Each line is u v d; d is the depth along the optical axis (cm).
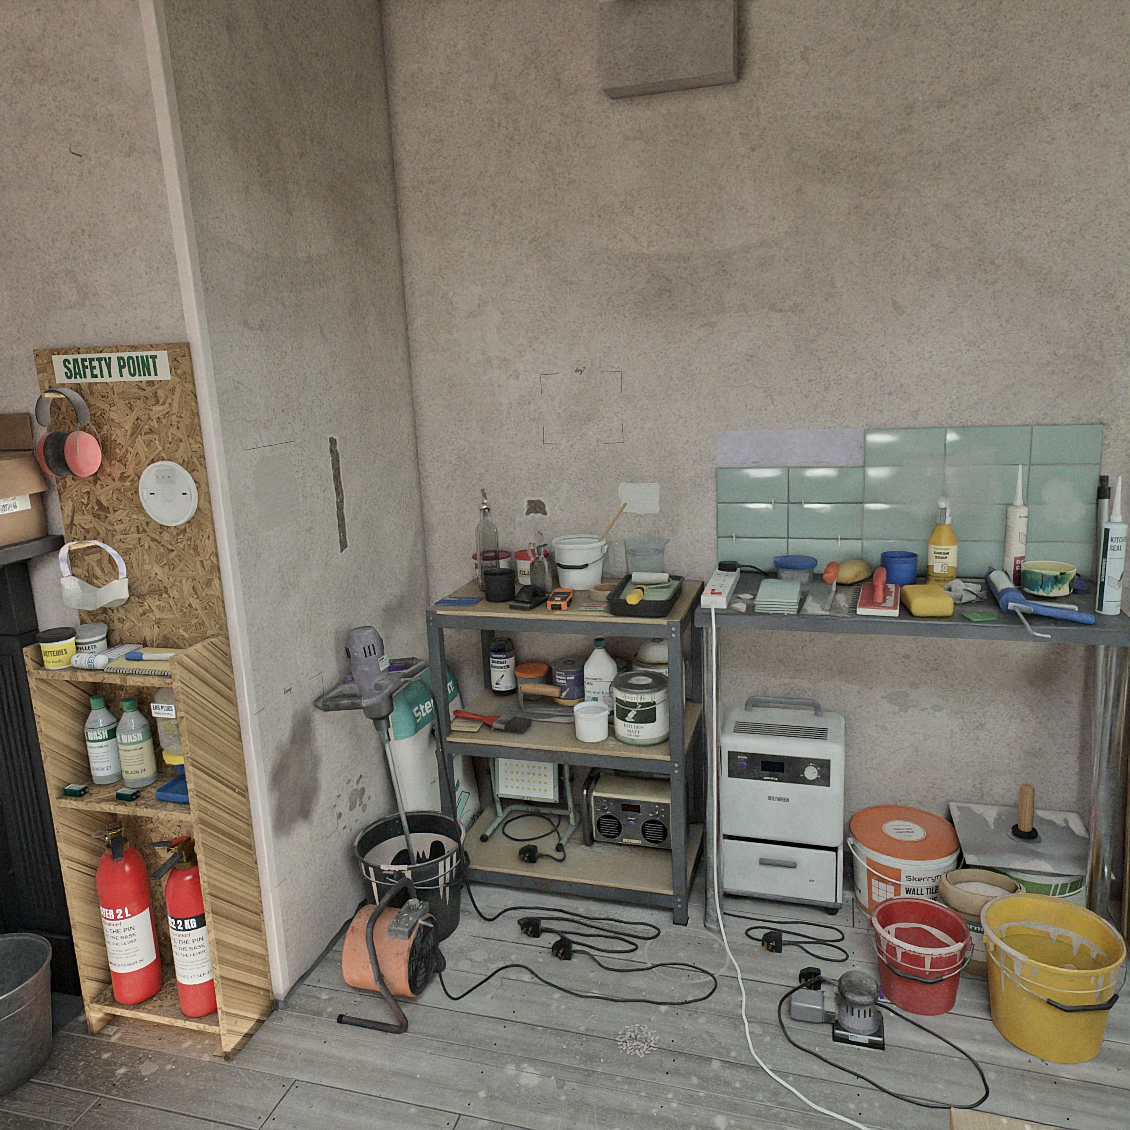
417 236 275.4
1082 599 226.6
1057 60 220.3
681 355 260.6
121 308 196.2
